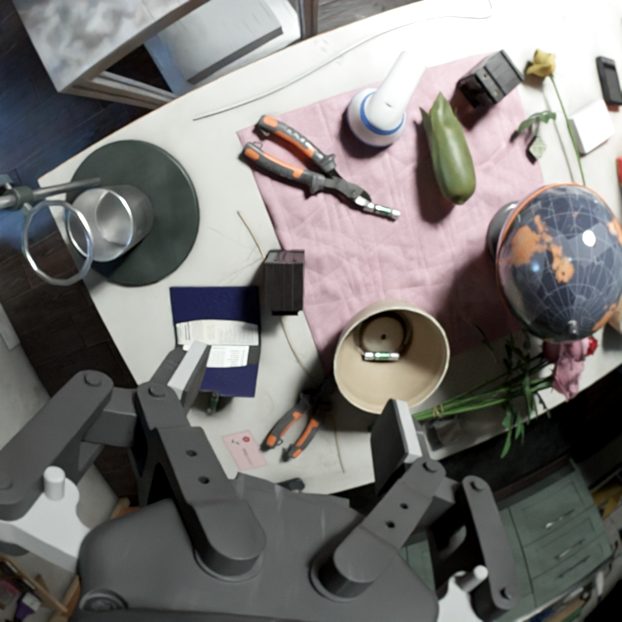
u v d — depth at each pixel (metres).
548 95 0.487
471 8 0.479
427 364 0.581
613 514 1.237
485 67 0.439
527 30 0.464
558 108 0.487
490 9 0.471
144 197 0.625
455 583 0.076
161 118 0.618
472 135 0.536
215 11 1.123
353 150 0.579
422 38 0.513
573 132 0.485
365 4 1.244
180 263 0.661
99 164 0.642
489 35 0.486
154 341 0.718
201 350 0.156
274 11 1.182
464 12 0.485
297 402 0.699
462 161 0.489
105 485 2.008
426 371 0.577
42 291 1.777
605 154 0.481
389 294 0.623
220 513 0.077
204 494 0.084
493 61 0.433
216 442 0.752
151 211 0.633
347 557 0.070
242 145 0.607
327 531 0.087
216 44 1.151
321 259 0.629
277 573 0.073
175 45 1.172
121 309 0.714
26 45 1.498
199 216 0.640
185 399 0.131
